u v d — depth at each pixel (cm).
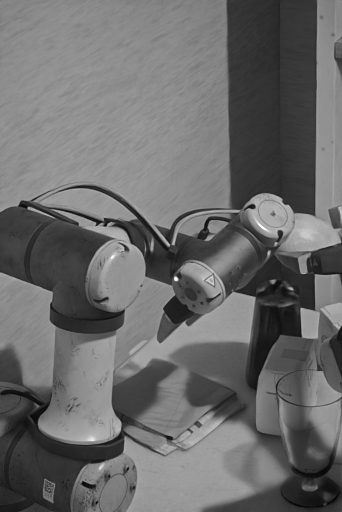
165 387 199.6
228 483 180.9
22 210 150.2
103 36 202.5
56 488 149.1
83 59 199.1
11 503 159.0
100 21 201.0
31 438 152.9
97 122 205.7
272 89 255.8
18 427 154.7
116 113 209.9
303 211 267.3
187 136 230.9
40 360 205.1
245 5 239.7
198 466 184.5
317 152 214.5
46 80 192.1
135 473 152.6
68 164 201.2
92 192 208.4
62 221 147.9
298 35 252.0
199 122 233.6
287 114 260.1
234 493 178.9
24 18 184.8
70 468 148.1
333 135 211.9
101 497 148.7
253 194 257.7
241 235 162.3
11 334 197.1
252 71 247.1
